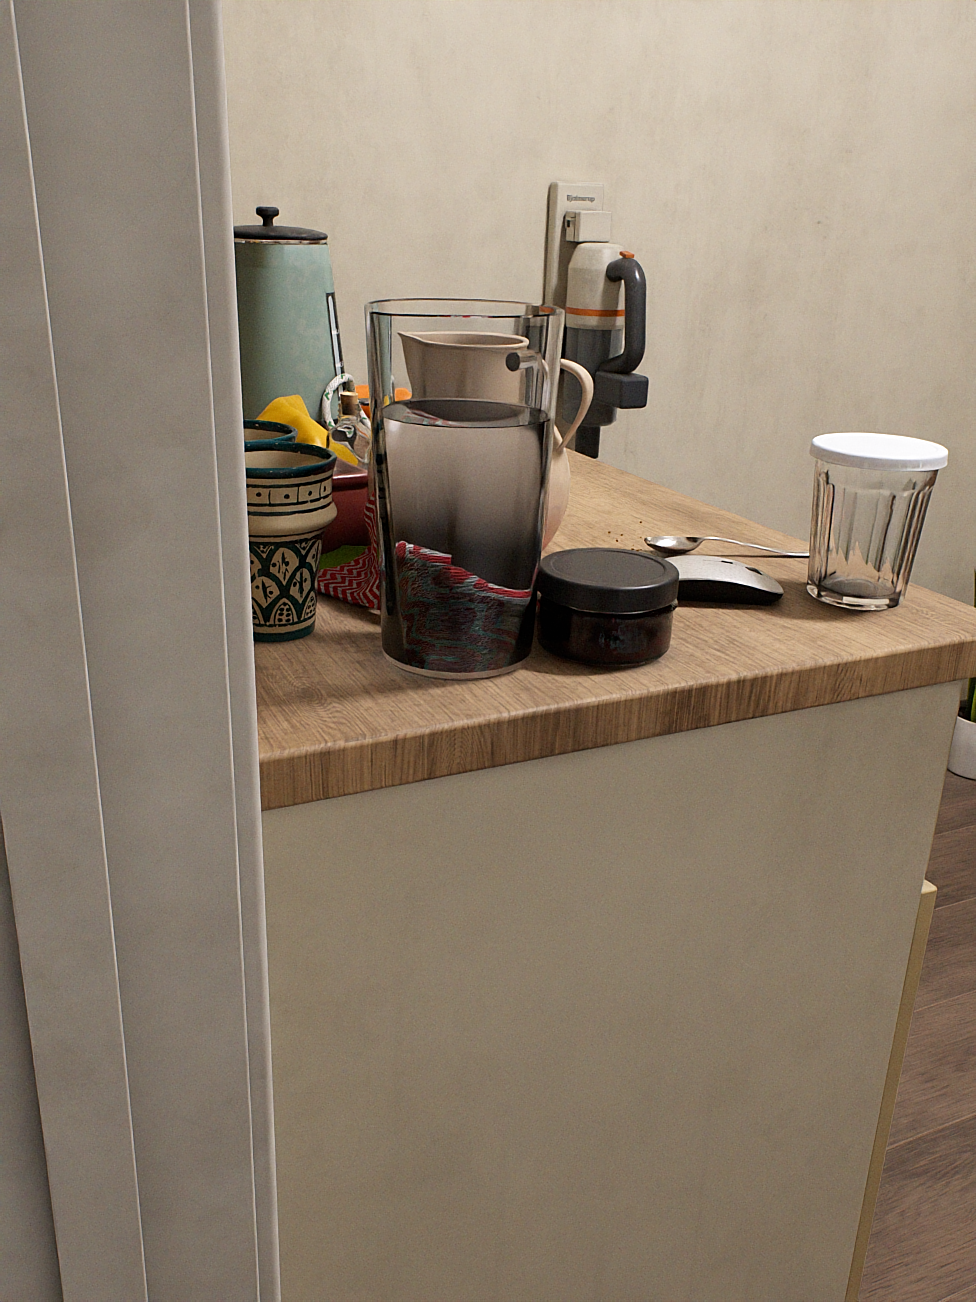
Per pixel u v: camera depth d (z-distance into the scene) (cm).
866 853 78.7
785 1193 88.3
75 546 33.5
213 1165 43.6
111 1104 39.3
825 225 208.2
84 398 32.3
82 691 33.9
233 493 35.6
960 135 214.2
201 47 31.1
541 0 172.7
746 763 70.7
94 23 29.4
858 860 78.5
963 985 182.8
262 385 118.4
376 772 58.5
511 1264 77.3
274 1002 61.5
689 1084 78.9
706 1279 87.7
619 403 176.1
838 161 204.8
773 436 219.6
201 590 35.6
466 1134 71.2
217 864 39.2
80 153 30.2
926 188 215.1
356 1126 67.0
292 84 161.7
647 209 191.8
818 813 75.1
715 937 75.0
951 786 246.7
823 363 218.8
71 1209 40.1
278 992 61.4
